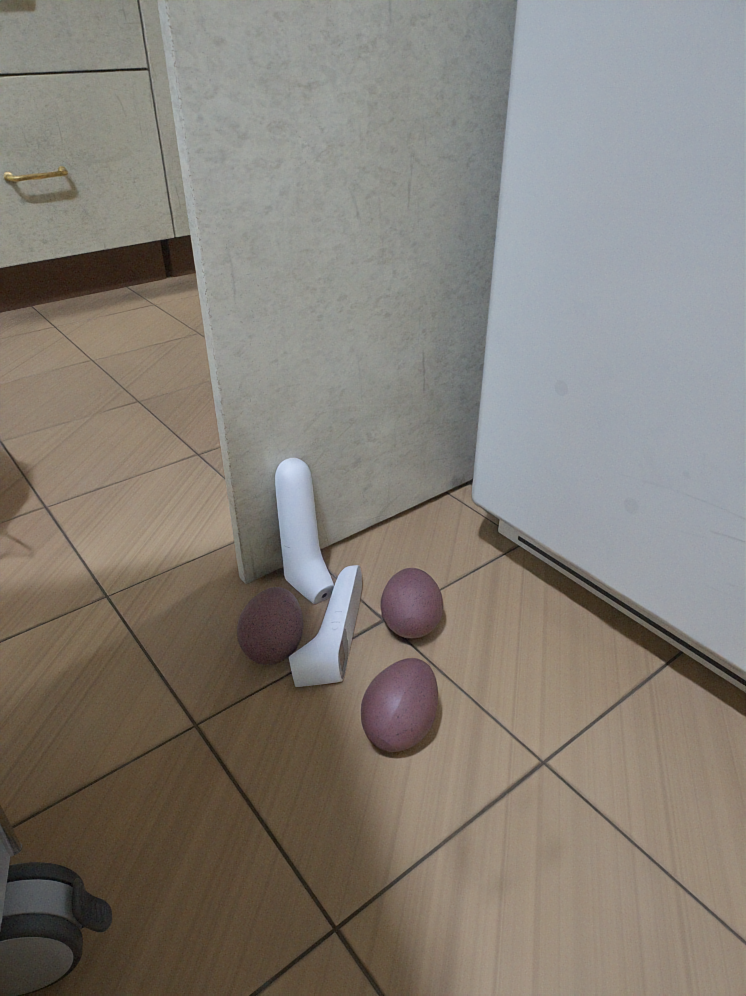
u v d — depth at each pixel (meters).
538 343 0.592
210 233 0.537
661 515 0.554
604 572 0.623
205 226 0.532
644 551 0.580
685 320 0.482
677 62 0.428
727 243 0.442
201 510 0.851
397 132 0.598
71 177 1.337
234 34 0.484
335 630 0.633
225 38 0.482
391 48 0.560
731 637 0.542
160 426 1.027
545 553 0.741
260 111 0.519
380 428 0.746
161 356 1.240
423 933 0.458
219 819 0.523
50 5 1.201
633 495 0.569
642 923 0.462
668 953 0.447
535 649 0.662
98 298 1.496
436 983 0.434
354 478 0.756
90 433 1.010
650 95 0.448
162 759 0.566
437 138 0.626
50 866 0.430
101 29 1.261
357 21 0.533
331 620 0.644
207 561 0.772
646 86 0.448
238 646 0.667
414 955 0.447
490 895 0.477
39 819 0.524
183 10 0.459
